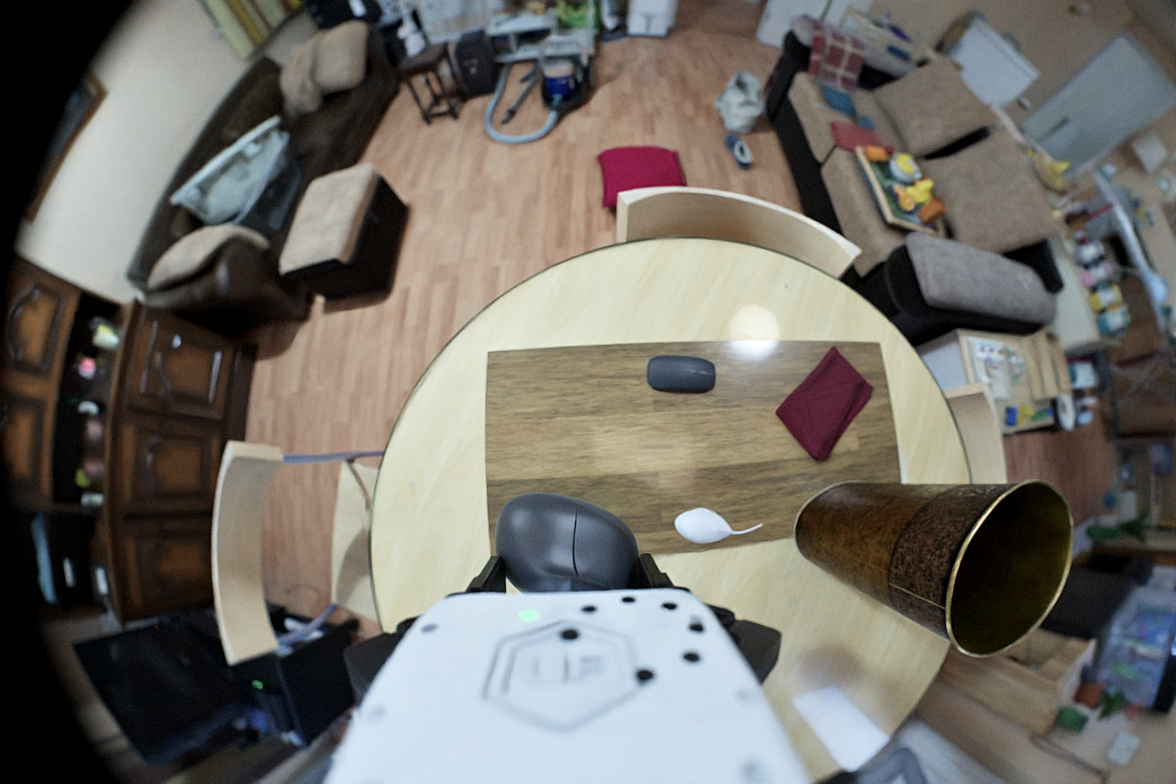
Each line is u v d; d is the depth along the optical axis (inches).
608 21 62.13
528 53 58.40
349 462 27.96
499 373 18.88
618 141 59.04
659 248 21.98
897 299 35.92
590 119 59.67
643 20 63.78
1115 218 36.96
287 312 40.28
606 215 55.15
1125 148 40.95
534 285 20.48
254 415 40.41
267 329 43.41
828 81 46.38
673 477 19.02
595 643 3.05
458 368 18.96
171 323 22.72
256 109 29.75
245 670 18.93
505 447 18.19
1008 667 30.16
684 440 19.47
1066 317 34.01
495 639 2.84
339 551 25.21
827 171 47.10
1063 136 74.21
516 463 18.11
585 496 18.26
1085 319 30.65
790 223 23.52
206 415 30.69
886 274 37.08
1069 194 30.43
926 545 9.33
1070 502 59.15
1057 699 20.30
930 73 37.90
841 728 17.26
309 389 43.22
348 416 43.66
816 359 21.48
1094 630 23.80
